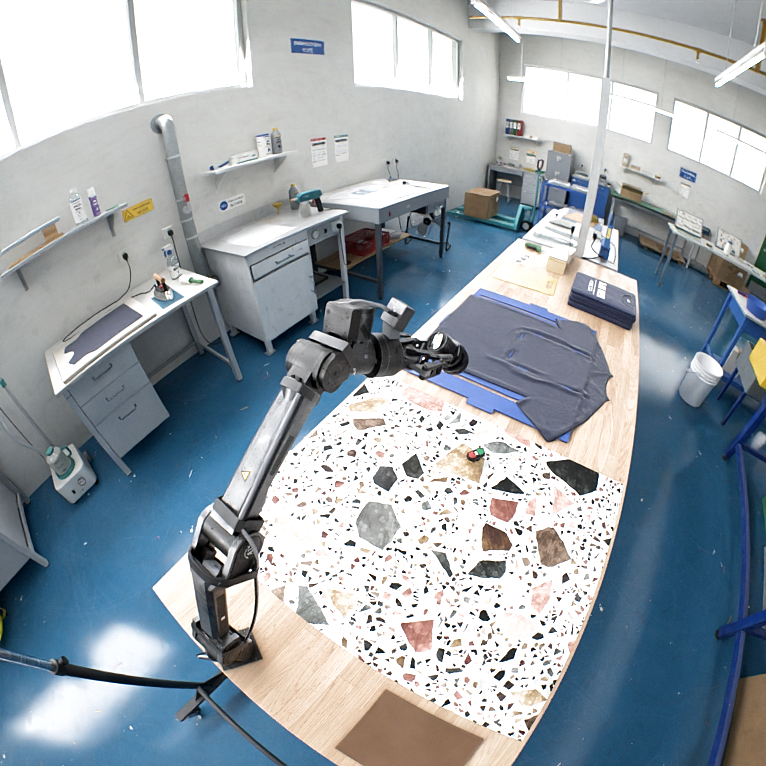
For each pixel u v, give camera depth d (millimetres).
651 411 2052
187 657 1065
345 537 768
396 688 509
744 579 899
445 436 979
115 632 1069
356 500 841
